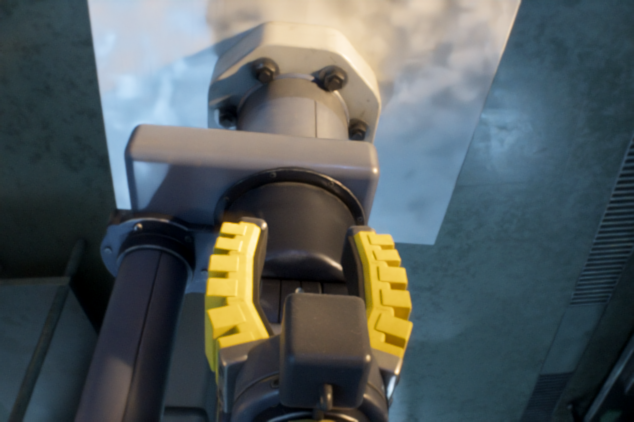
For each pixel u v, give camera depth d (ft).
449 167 2.045
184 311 6.063
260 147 1.288
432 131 1.936
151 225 1.345
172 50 1.710
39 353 5.275
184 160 1.247
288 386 0.477
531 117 5.419
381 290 0.712
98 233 6.394
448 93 1.834
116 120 1.878
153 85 1.792
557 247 6.697
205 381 5.464
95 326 6.501
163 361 1.173
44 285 5.905
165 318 1.236
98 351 1.152
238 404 0.547
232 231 0.778
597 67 5.043
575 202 6.198
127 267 1.311
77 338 6.581
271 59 1.571
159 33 1.670
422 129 1.930
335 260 1.145
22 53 4.838
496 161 5.786
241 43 1.656
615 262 6.991
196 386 5.398
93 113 5.295
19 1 4.512
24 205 6.078
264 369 0.551
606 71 5.071
